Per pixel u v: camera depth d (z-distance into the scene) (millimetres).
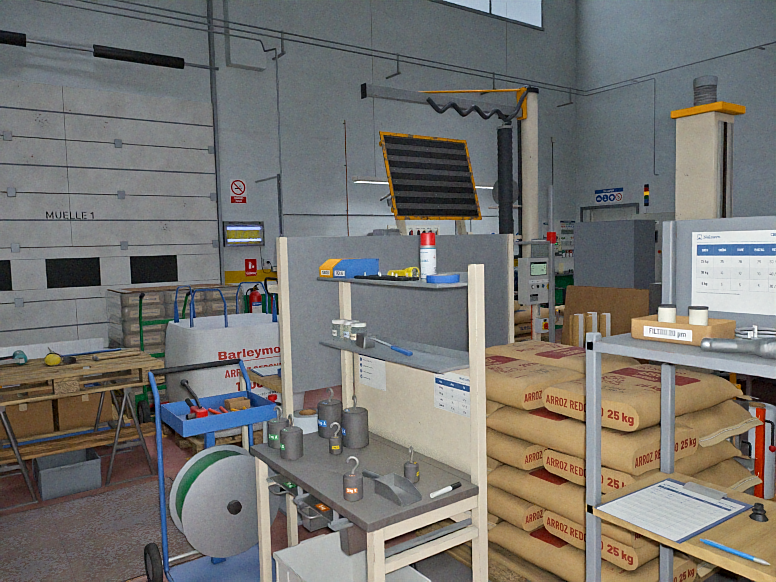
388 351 2360
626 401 2211
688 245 1674
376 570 1835
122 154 6501
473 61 9388
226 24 7059
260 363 4730
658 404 2254
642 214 9427
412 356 2243
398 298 3363
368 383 2676
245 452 2906
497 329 3818
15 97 5921
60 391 3850
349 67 8129
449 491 2026
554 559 2420
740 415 2633
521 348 3302
